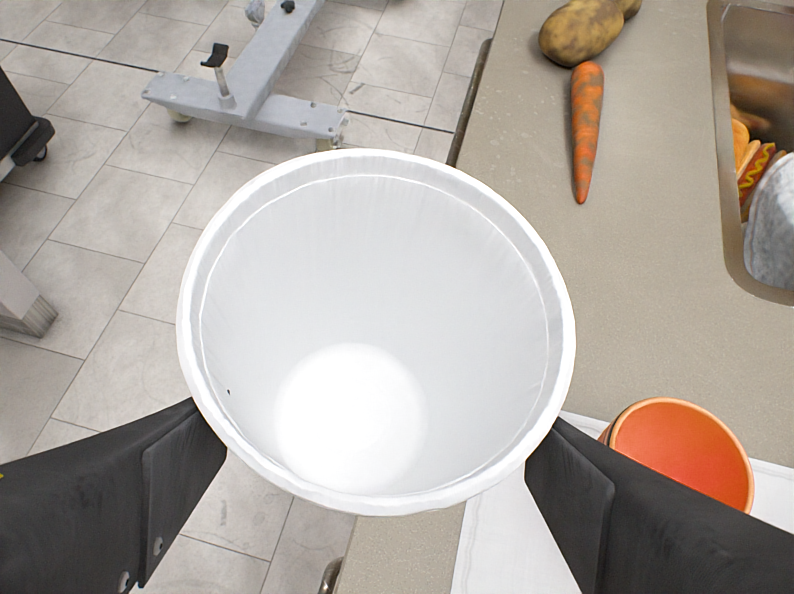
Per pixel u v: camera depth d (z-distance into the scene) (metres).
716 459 0.309
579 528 0.090
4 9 2.124
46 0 2.164
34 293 1.327
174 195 1.657
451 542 0.343
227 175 1.707
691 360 0.416
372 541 0.342
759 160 0.750
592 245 0.470
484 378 0.149
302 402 0.189
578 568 0.089
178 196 1.656
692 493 0.076
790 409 0.397
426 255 0.153
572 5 0.574
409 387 0.197
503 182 0.505
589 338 0.423
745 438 0.385
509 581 0.332
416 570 0.334
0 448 1.246
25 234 1.562
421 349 0.185
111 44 2.031
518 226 0.126
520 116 0.554
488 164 0.517
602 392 0.399
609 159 0.526
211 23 2.119
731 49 0.720
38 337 1.391
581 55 0.574
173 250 1.551
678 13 0.662
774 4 0.678
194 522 1.178
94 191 1.655
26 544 0.054
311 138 1.805
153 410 1.305
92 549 0.066
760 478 0.369
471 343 0.157
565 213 0.488
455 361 0.168
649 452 0.352
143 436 0.083
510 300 0.136
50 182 1.668
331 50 2.055
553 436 0.107
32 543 0.055
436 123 1.864
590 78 0.541
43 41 2.027
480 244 0.138
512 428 0.114
